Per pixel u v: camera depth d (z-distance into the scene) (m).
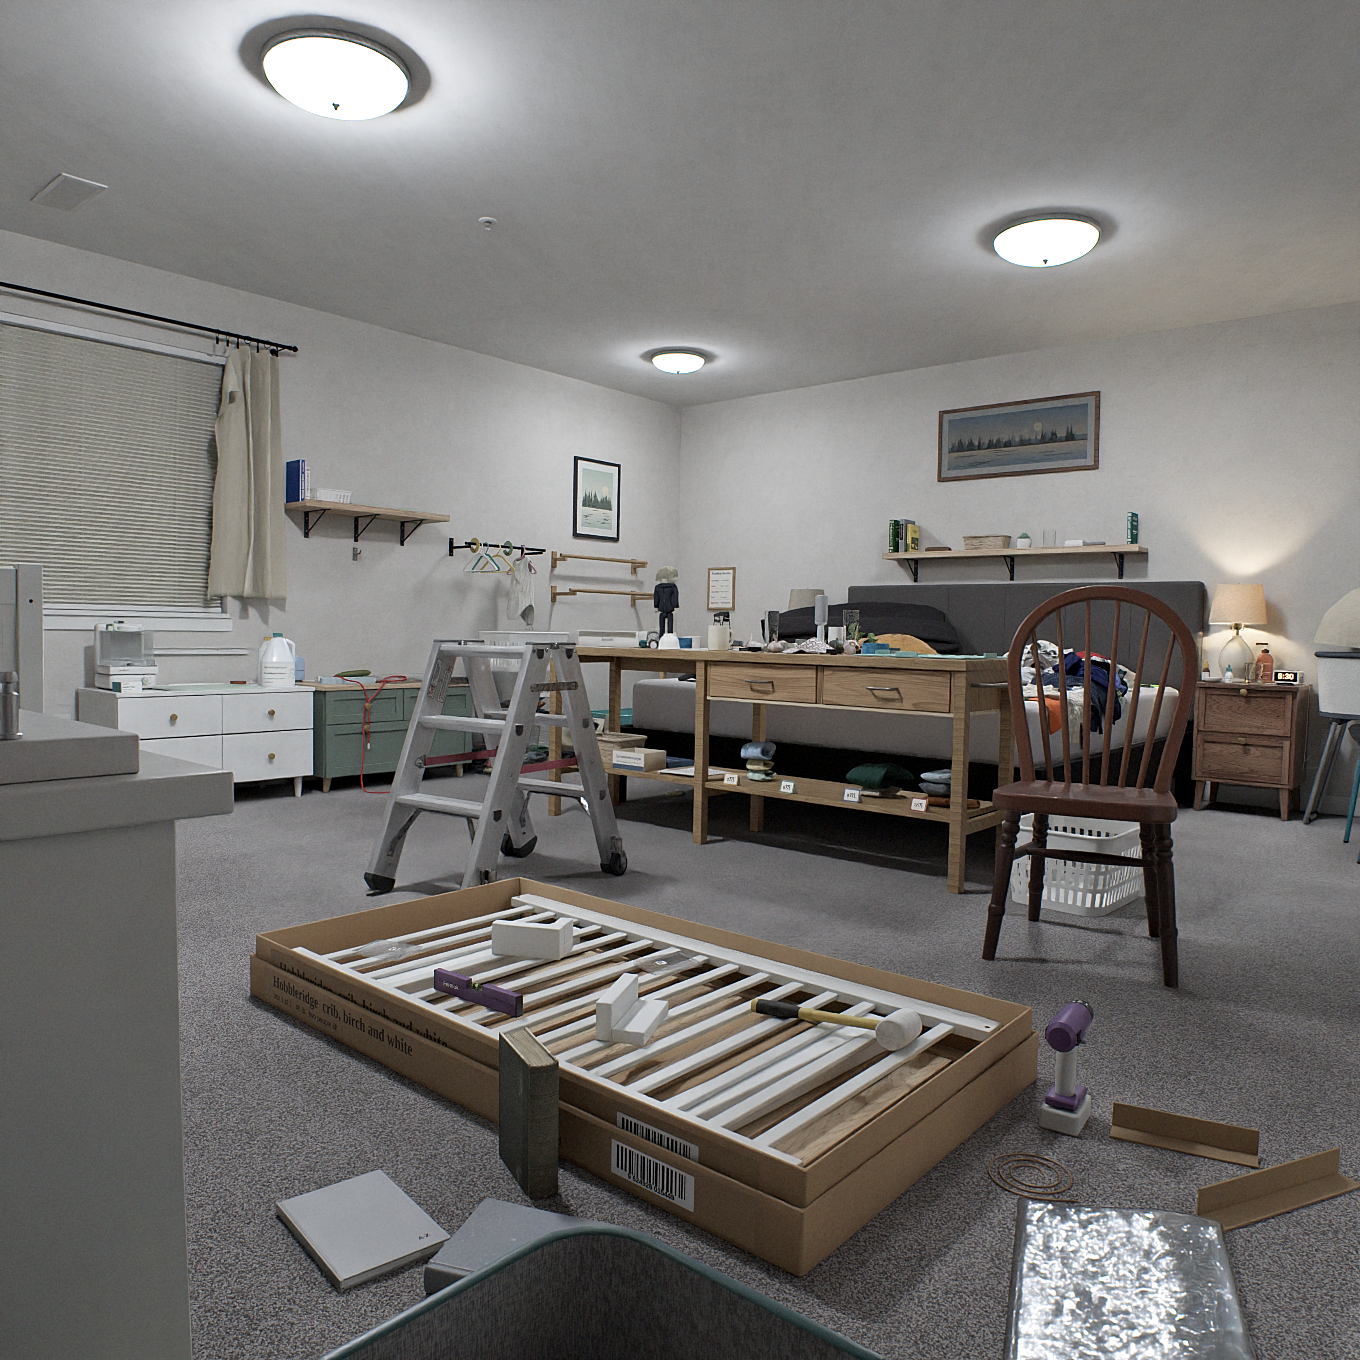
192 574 4.787
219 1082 1.752
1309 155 3.230
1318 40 2.587
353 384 5.332
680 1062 1.678
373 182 3.640
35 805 0.356
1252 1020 2.122
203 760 4.336
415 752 3.141
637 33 2.689
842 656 3.416
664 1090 1.748
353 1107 1.678
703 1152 1.362
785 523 6.774
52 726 0.418
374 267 4.525
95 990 0.379
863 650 3.642
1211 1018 2.135
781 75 2.887
